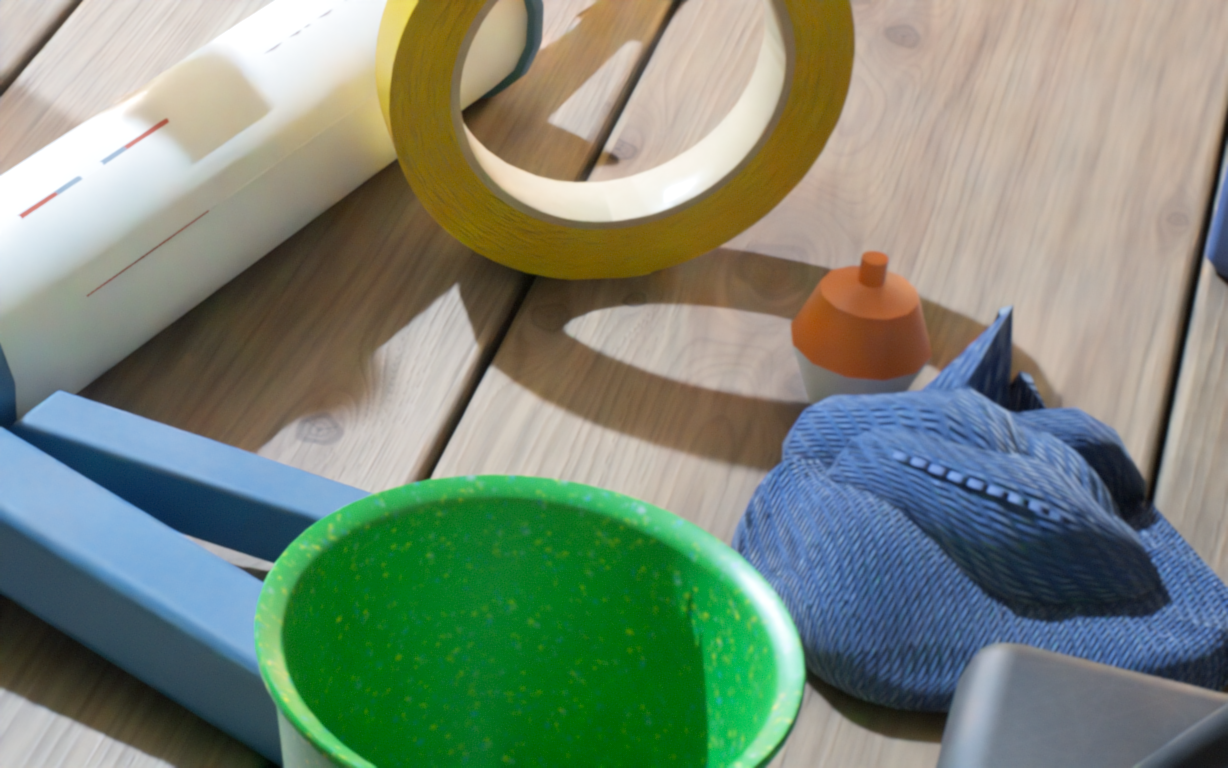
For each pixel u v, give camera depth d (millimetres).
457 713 565
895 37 908
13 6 900
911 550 670
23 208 718
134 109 759
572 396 756
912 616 665
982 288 803
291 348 767
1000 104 880
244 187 756
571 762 566
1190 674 655
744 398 759
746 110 793
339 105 785
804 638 668
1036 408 724
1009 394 731
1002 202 837
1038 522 665
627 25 907
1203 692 523
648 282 798
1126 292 804
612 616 553
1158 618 665
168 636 643
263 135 765
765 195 793
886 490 679
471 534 551
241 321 776
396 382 758
